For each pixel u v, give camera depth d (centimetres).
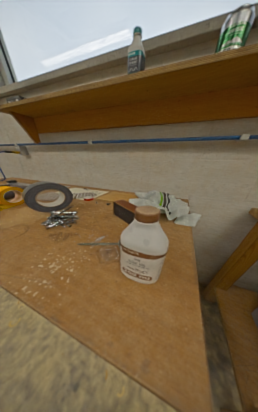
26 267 19.5
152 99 45.5
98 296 15.7
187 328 12.9
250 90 36.1
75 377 48.2
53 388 45.7
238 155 45.7
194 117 43.7
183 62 29.5
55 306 14.5
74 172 81.2
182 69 30.3
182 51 38.6
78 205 46.4
